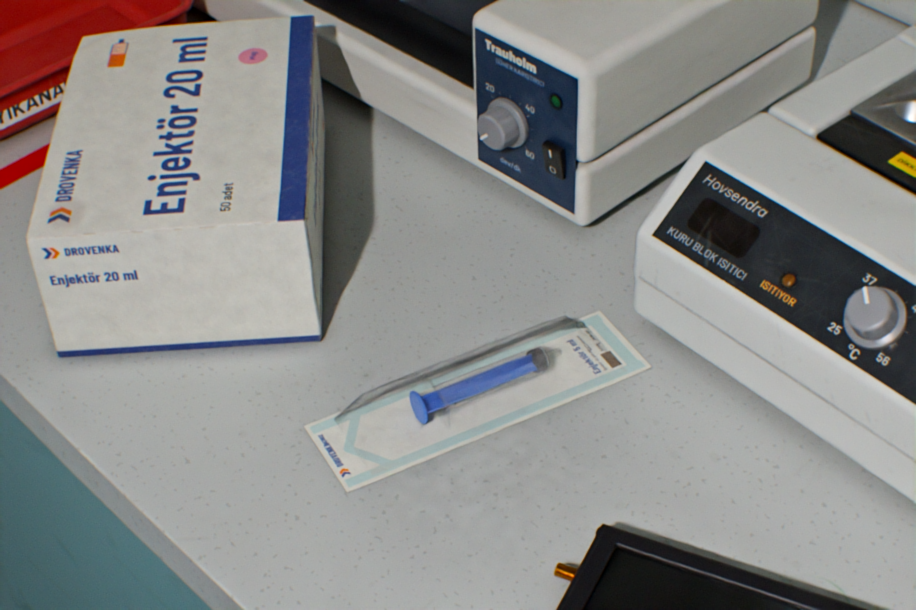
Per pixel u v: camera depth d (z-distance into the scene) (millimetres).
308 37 818
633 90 761
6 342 762
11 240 823
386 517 671
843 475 680
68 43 970
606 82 740
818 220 669
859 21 967
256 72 795
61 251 704
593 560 623
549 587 640
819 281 659
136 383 738
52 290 721
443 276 789
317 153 801
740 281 678
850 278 653
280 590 643
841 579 637
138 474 694
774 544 653
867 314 628
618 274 786
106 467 697
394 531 665
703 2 773
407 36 867
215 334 747
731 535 657
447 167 858
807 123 723
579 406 717
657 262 710
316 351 750
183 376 740
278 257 716
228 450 703
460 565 650
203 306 734
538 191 804
